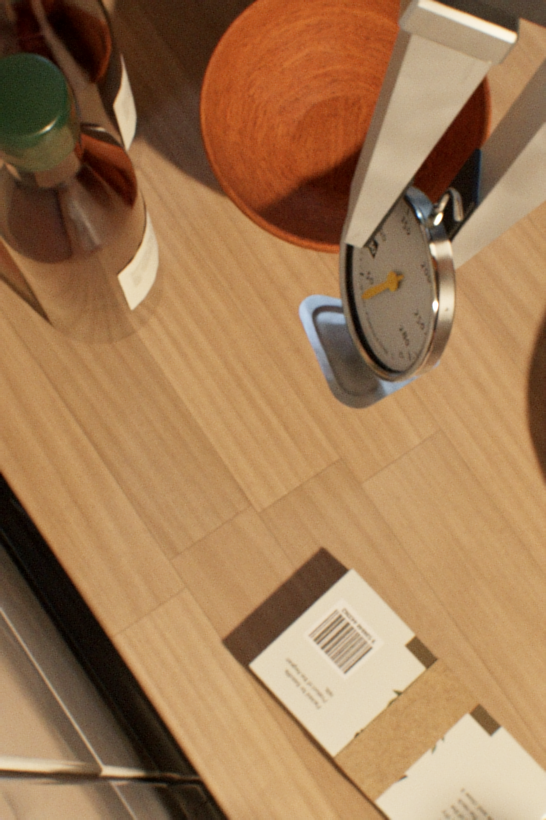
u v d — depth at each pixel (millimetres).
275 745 804
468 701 789
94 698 832
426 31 491
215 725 807
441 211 556
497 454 826
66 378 837
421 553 818
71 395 835
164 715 808
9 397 836
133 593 818
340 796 800
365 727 789
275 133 843
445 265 556
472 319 837
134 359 838
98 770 659
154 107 860
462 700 790
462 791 783
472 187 552
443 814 782
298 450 828
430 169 831
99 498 826
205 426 831
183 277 844
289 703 792
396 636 796
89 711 767
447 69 506
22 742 509
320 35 839
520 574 815
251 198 818
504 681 807
